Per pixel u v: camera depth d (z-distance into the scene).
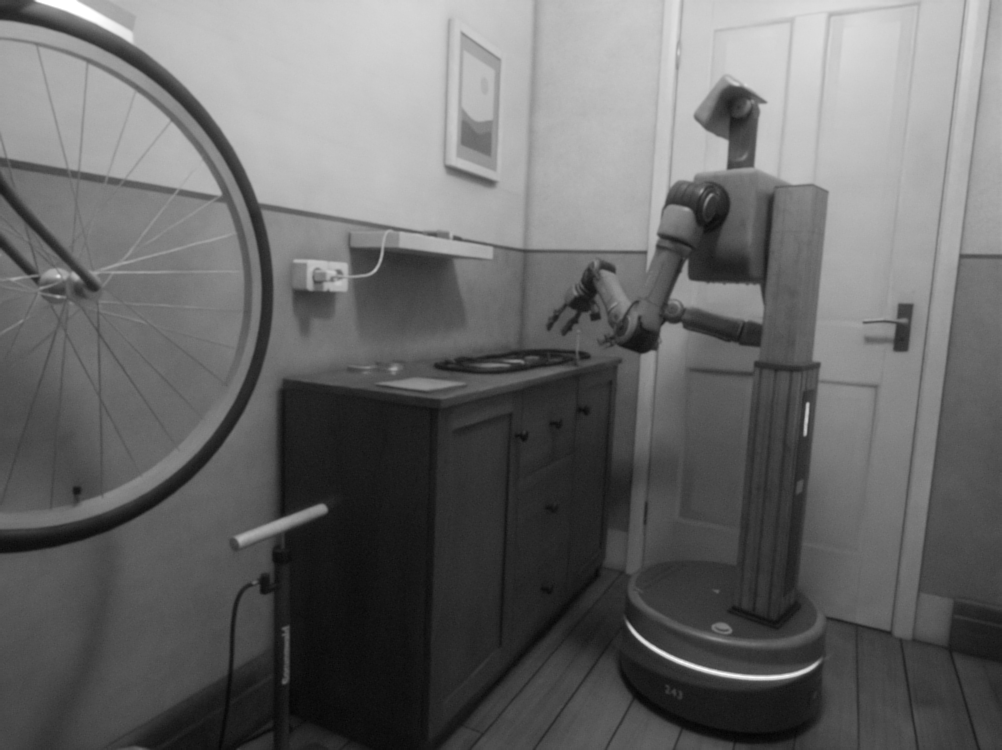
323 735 1.597
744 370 2.355
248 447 1.526
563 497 2.092
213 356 1.419
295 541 1.615
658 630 1.706
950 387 2.079
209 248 1.385
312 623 1.612
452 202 2.194
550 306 2.670
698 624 1.680
